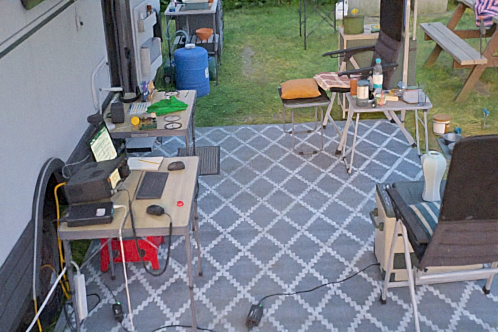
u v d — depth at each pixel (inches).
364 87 191.36
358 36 232.76
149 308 143.12
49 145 134.81
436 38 273.73
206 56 273.30
